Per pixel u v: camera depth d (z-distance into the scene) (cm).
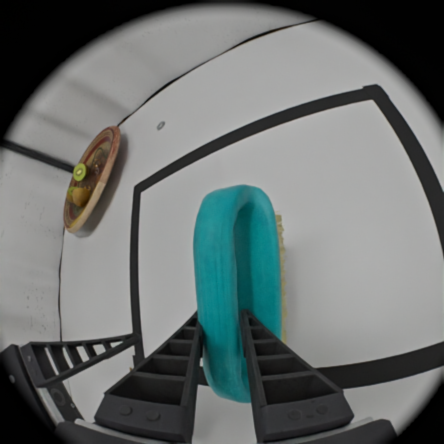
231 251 11.3
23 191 51.5
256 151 27.5
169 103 42.8
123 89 44.8
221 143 31.0
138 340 12.9
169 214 33.9
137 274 35.6
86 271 47.9
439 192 14.4
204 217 11.9
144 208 37.9
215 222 11.4
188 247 30.5
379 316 16.9
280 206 24.5
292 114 25.4
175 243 32.0
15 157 47.0
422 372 12.7
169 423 5.2
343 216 20.5
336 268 20.1
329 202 21.5
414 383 12.8
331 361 18.5
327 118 22.7
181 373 8.9
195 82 39.6
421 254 15.4
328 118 22.6
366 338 17.1
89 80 37.0
